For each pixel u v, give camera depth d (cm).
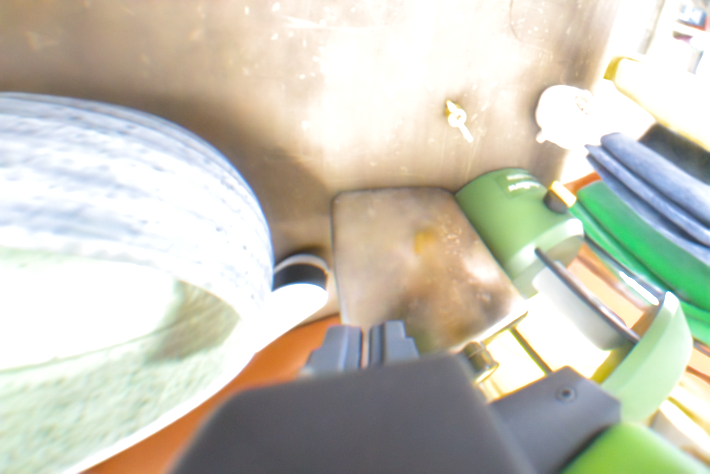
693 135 29.3
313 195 8.6
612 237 38.0
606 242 35.1
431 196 14.7
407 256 8.9
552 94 21.0
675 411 17.4
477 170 19.5
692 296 25.6
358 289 5.8
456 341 6.1
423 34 12.9
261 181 6.1
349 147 10.5
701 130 28.4
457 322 7.0
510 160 22.4
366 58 10.5
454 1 13.8
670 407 18.1
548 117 19.8
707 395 16.4
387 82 11.8
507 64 18.7
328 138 9.3
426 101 14.2
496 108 19.2
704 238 25.1
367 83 10.8
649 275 31.1
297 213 7.7
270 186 6.5
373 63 10.9
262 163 6.2
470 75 16.4
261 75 6.0
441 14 13.4
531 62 20.5
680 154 57.2
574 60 24.8
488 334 7.2
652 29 213.9
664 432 121.3
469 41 15.5
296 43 7.2
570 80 25.4
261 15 5.6
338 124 9.8
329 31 8.5
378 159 12.2
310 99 8.2
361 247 7.7
